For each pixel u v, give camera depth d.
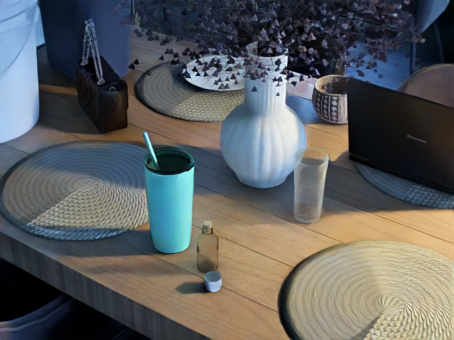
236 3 1.304
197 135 1.891
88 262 1.490
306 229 1.589
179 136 1.886
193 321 1.363
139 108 2.000
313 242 1.554
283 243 1.550
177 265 1.489
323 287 1.437
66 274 1.493
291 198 1.679
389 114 1.640
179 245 1.508
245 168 1.649
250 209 1.644
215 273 1.434
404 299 1.410
